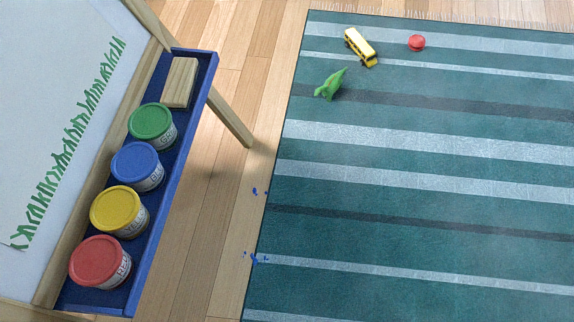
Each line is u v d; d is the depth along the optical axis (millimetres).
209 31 1601
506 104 1468
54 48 735
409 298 1149
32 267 687
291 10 1665
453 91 1489
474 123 1427
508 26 1654
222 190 1292
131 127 821
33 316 679
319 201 1278
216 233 1227
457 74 1526
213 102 1170
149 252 758
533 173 1342
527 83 1514
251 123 1410
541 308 1145
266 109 1438
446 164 1349
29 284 681
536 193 1308
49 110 723
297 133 1390
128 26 899
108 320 1108
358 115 1430
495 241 1232
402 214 1264
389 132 1401
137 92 908
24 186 678
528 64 1557
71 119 761
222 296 1144
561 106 1470
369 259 1197
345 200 1281
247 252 1203
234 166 1332
